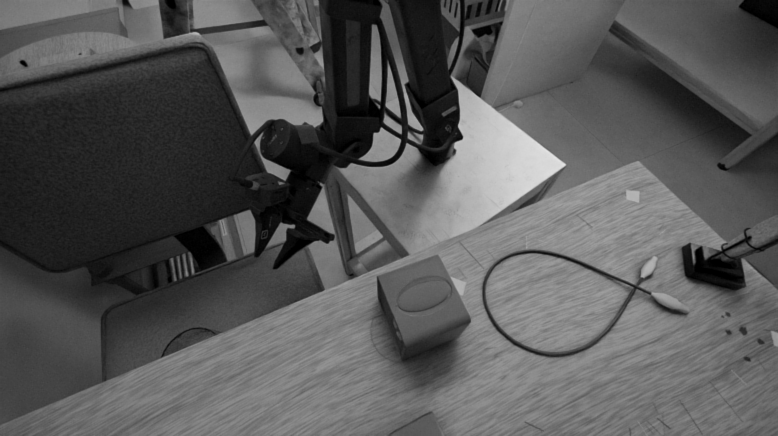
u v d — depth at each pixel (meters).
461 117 0.720
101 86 0.415
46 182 0.472
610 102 1.720
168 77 0.437
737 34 1.625
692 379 0.385
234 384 0.379
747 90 1.416
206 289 0.722
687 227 0.487
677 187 1.448
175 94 0.453
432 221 0.588
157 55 0.422
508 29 1.323
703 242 0.475
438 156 0.637
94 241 0.566
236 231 1.289
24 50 0.759
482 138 0.689
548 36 1.445
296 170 0.519
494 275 0.448
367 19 0.365
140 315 0.694
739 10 1.736
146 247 0.882
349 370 0.387
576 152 1.546
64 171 0.469
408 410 0.367
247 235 1.315
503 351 0.399
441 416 0.365
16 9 1.029
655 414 0.367
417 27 0.405
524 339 0.406
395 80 0.373
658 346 0.403
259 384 0.379
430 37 0.423
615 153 1.545
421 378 0.383
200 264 0.806
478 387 0.379
